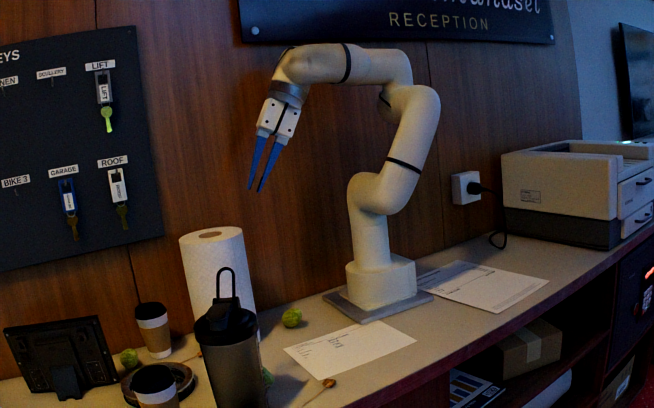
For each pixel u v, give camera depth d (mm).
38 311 841
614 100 1970
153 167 948
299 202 1130
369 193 951
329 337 939
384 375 773
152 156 945
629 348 1389
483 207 1469
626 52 1886
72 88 832
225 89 1012
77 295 884
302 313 1073
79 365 760
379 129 1231
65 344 740
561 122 1678
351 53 911
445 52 1331
